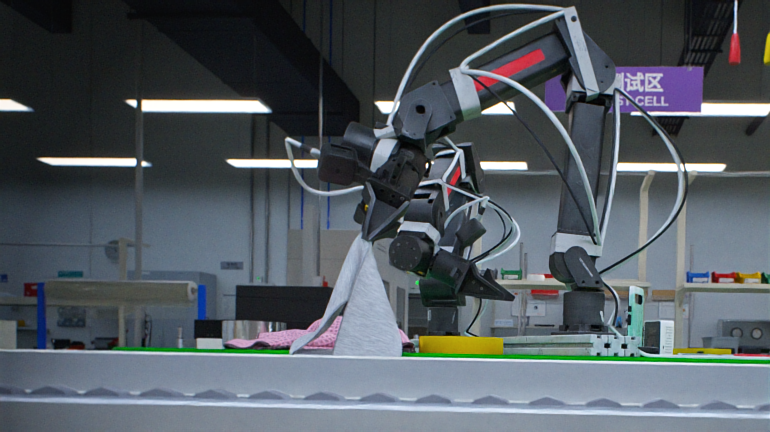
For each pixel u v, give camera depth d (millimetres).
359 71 9313
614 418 443
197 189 9438
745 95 9131
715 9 5868
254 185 9407
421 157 1037
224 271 9454
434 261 1334
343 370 535
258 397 499
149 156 9451
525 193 9273
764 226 9166
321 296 5151
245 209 9420
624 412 444
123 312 6137
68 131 9484
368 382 535
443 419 447
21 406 457
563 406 480
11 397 460
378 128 1018
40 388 505
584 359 919
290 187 9389
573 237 1041
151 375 541
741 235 9180
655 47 9158
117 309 9524
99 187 9488
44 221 9530
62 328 9560
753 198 9162
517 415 445
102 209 9495
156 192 9460
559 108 5261
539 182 9262
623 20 9164
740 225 9177
